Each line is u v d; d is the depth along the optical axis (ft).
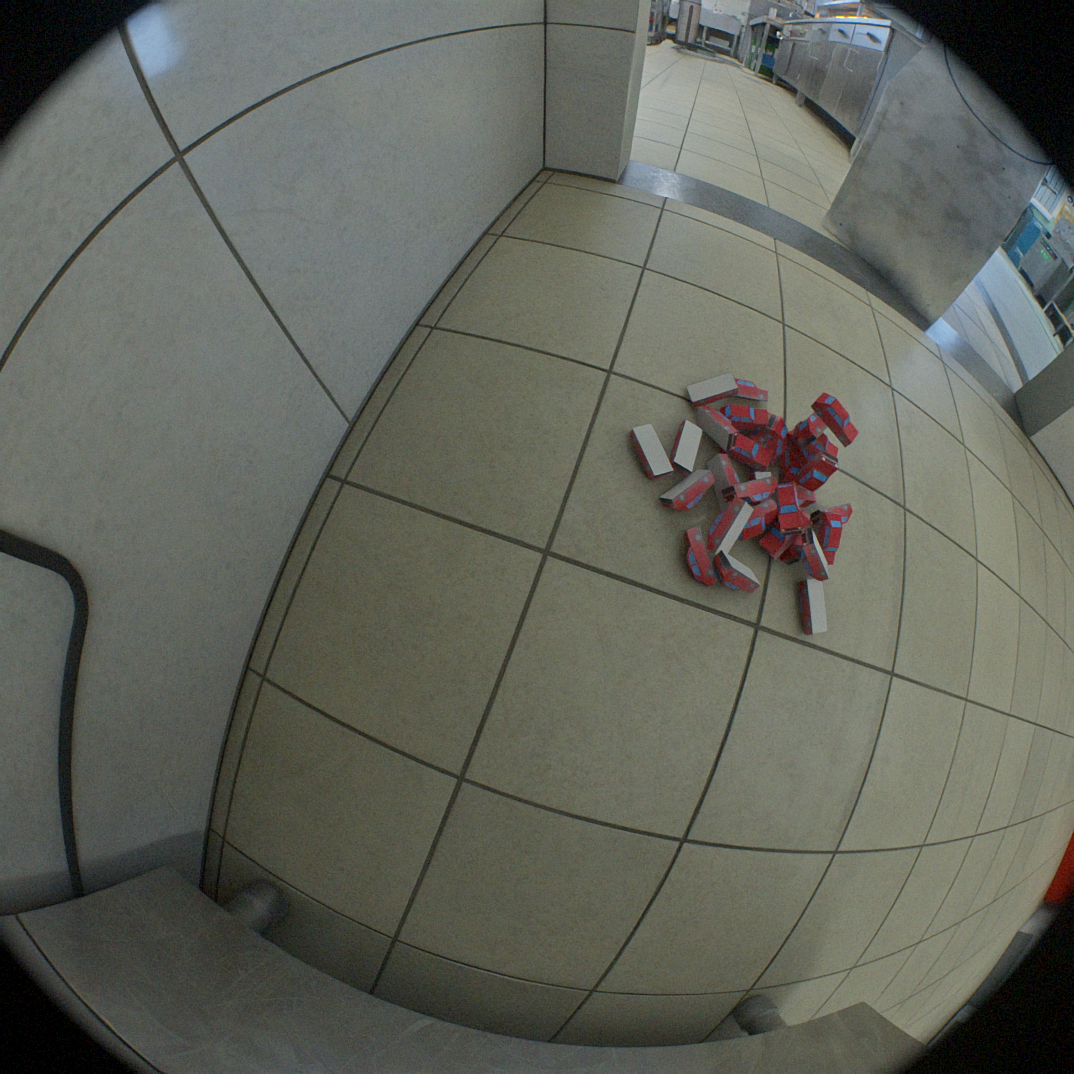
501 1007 0.717
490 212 1.452
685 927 0.797
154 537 0.616
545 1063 0.363
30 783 0.252
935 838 0.740
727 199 1.675
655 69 3.300
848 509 1.068
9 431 0.229
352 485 1.198
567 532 1.136
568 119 1.341
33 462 0.294
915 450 1.204
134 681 0.601
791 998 0.597
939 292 1.235
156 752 0.670
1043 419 1.046
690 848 0.882
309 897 0.845
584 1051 0.413
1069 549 1.012
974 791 0.761
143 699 0.630
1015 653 0.913
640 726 0.991
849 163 2.426
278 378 0.835
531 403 1.250
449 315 1.367
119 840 0.479
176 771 0.745
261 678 1.041
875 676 0.981
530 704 1.016
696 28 4.091
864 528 1.117
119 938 0.214
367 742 0.991
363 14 0.281
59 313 0.247
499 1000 0.729
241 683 1.053
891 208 1.123
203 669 0.844
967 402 1.303
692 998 0.684
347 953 0.777
